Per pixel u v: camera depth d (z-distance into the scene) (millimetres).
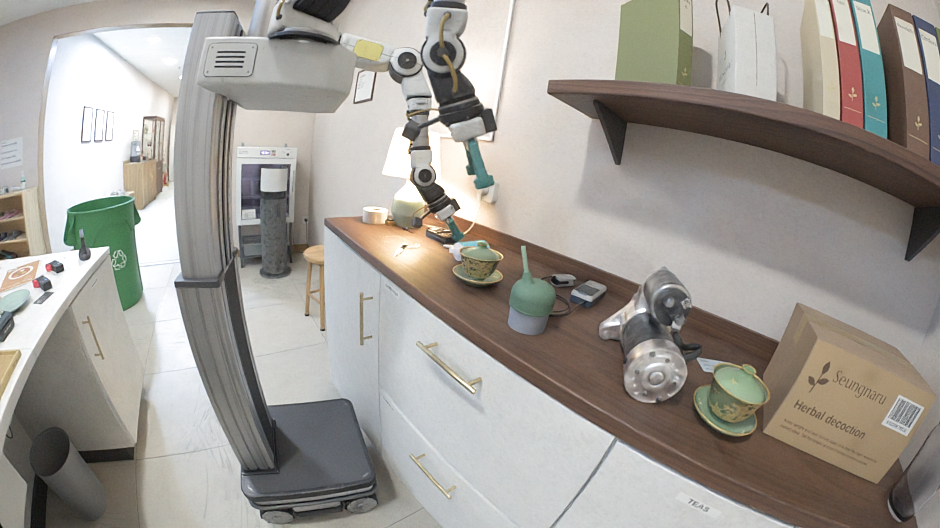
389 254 824
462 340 550
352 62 436
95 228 969
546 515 424
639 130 696
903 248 197
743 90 362
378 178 1734
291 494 604
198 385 1062
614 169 764
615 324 527
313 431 859
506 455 490
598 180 802
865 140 181
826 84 220
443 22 336
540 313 510
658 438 297
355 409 1106
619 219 769
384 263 754
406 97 746
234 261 619
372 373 896
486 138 1077
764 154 470
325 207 2550
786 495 155
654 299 398
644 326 428
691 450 270
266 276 2341
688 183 622
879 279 256
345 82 438
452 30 351
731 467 228
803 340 274
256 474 614
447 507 677
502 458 499
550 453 417
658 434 304
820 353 219
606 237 802
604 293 740
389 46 679
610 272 800
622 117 674
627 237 756
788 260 449
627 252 760
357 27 1969
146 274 1776
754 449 246
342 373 1154
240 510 608
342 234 956
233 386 542
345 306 1004
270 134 2516
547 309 513
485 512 554
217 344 503
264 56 337
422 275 720
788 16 322
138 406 680
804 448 207
